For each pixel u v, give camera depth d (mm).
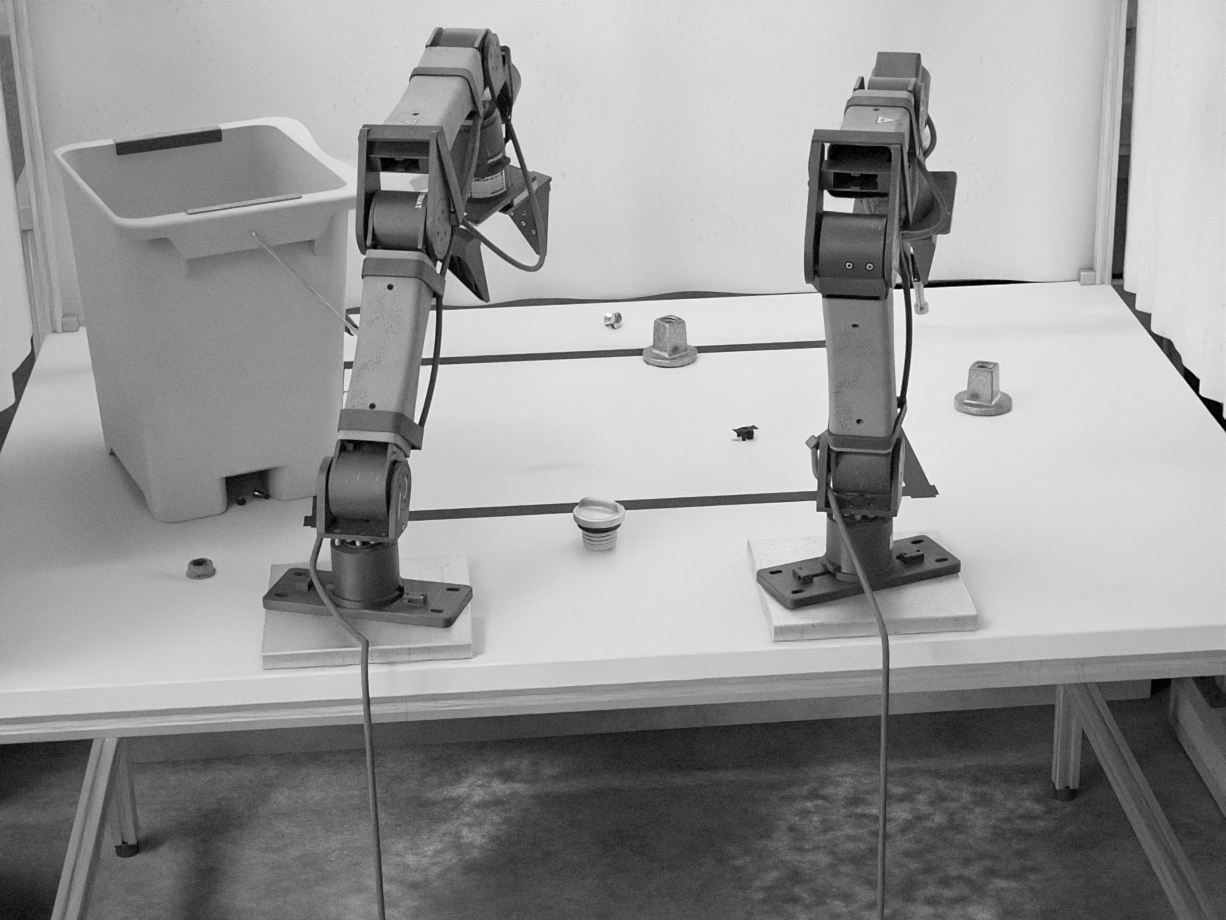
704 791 3590
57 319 3167
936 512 2619
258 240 2508
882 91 2375
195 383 2576
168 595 2474
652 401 2921
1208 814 3506
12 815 3567
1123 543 2541
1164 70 3041
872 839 3464
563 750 3706
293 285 2577
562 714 3731
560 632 2384
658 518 2619
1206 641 2380
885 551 2410
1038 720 3761
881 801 2372
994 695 3789
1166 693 3830
